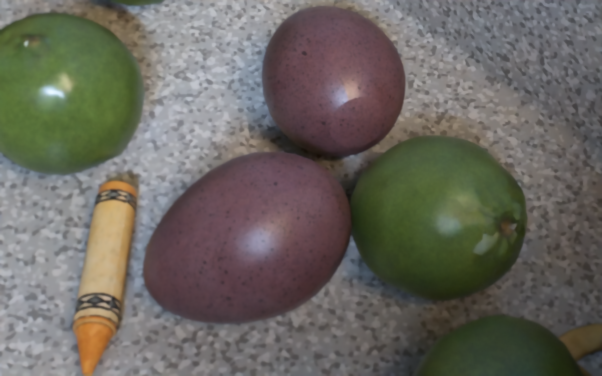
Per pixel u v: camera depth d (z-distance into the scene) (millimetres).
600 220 507
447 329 459
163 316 449
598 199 515
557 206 510
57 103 445
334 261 432
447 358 389
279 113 487
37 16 465
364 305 463
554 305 473
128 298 453
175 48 552
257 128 522
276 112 488
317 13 500
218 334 446
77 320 429
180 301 424
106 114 457
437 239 425
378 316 460
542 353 386
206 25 565
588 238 499
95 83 452
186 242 419
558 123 539
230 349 442
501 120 543
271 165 430
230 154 510
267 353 443
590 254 493
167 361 435
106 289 437
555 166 526
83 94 449
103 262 444
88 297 433
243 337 446
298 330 451
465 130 536
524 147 532
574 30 506
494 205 431
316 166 440
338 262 435
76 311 432
